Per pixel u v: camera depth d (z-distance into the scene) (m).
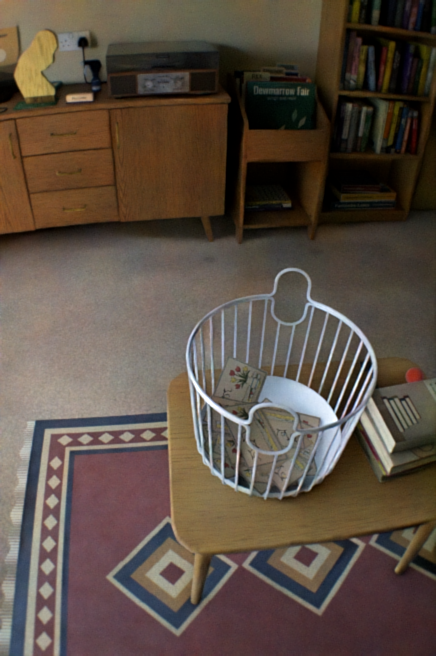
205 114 1.793
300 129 2.020
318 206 2.174
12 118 1.656
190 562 1.080
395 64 1.922
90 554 1.083
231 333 1.752
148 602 0.994
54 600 0.979
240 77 1.976
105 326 1.769
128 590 1.015
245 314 1.839
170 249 2.198
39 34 1.548
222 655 0.897
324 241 2.287
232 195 2.268
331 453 0.837
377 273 2.082
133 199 1.987
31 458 1.300
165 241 2.254
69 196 1.923
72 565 1.056
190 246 2.221
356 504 0.770
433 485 0.792
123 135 1.794
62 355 1.643
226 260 2.133
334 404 0.950
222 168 1.960
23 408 1.449
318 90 2.139
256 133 1.893
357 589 1.015
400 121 2.123
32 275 2.024
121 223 2.391
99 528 1.142
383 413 0.805
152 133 1.810
